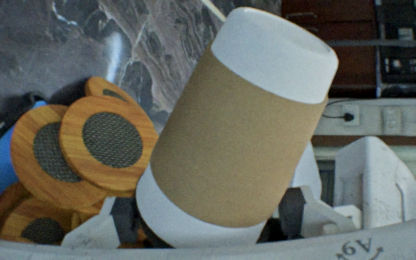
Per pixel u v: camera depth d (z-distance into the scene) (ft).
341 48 5.765
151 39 1.562
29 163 0.761
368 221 0.606
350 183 0.749
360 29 5.622
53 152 0.834
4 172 0.788
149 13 1.537
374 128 5.836
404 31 5.126
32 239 0.802
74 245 0.398
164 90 1.673
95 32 1.229
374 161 0.711
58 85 1.081
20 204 0.769
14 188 0.783
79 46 1.159
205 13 2.052
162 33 1.642
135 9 1.442
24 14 0.920
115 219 0.471
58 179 0.798
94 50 1.232
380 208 0.640
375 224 0.603
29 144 0.792
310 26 6.102
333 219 0.414
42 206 0.839
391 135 5.657
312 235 0.457
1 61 0.861
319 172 13.843
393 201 0.695
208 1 2.086
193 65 1.929
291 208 0.463
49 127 0.870
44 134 0.846
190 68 1.899
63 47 1.090
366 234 0.344
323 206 0.447
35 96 0.920
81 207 0.814
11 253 0.341
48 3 1.005
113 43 1.327
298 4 6.230
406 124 5.537
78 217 0.882
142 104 1.517
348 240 0.339
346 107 6.015
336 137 6.152
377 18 5.400
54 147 0.845
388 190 0.699
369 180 0.671
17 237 0.707
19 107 0.900
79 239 0.409
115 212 0.473
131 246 1.024
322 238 0.353
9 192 0.766
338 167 0.787
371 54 5.481
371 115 5.896
